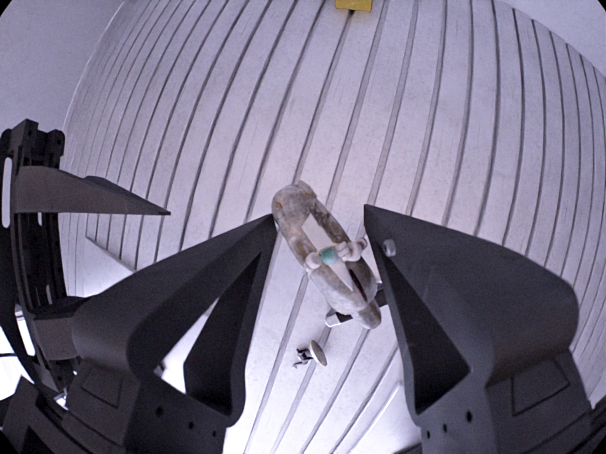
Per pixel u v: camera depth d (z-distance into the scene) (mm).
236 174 347
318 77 320
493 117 272
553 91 237
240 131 352
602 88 191
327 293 81
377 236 79
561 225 249
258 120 339
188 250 63
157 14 388
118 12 430
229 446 374
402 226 62
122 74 405
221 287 58
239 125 345
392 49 297
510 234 273
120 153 399
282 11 328
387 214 75
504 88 263
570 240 247
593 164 226
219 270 58
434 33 281
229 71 348
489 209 279
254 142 341
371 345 315
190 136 362
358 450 307
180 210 368
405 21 290
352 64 310
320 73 320
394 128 304
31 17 169
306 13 320
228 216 351
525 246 267
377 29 311
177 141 368
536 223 262
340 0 288
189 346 359
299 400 351
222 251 61
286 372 341
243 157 344
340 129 317
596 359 207
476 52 269
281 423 347
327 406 342
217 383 58
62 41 320
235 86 346
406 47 294
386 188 308
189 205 371
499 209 276
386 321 311
